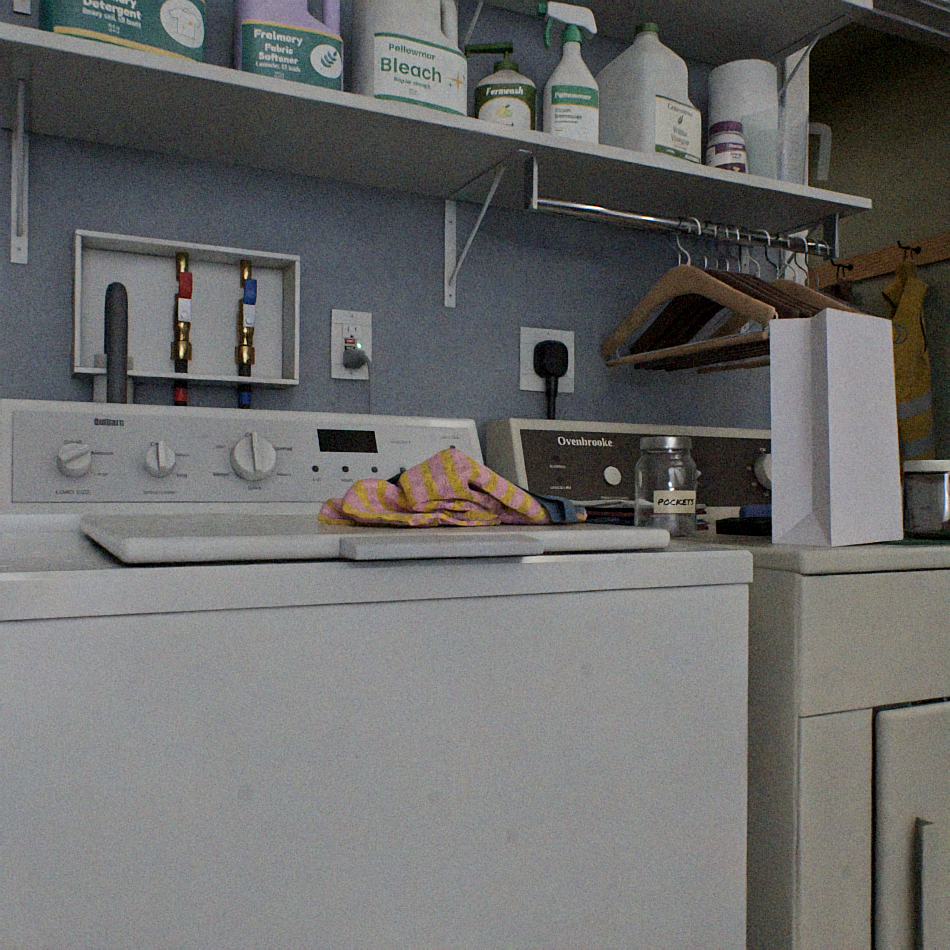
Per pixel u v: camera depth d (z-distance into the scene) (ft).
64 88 3.887
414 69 4.338
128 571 2.198
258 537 2.375
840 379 3.281
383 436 4.599
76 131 4.364
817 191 5.285
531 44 5.595
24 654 2.092
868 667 3.142
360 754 2.444
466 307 5.398
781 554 3.085
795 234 6.470
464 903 2.578
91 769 2.154
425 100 4.367
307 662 2.382
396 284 5.205
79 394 4.478
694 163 4.895
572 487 4.817
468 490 2.904
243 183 4.829
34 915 2.100
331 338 5.022
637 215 4.923
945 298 9.928
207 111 4.115
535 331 5.584
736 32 5.765
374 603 2.468
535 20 5.608
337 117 4.170
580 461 4.891
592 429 4.999
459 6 5.383
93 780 2.156
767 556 3.139
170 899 2.231
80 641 2.144
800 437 3.394
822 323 3.267
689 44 5.926
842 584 3.089
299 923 2.371
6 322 4.340
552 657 2.706
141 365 4.576
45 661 2.111
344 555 2.424
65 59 3.620
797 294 5.238
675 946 2.901
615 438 5.040
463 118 4.295
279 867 2.348
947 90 9.933
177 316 4.521
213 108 4.082
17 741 2.086
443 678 2.551
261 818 2.328
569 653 2.731
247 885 2.313
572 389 5.699
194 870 2.256
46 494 3.798
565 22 4.858
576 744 2.741
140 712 2.202
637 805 2.838
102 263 4.498
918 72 10.256
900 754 3.144
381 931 2.469
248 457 4.164
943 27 7.517
